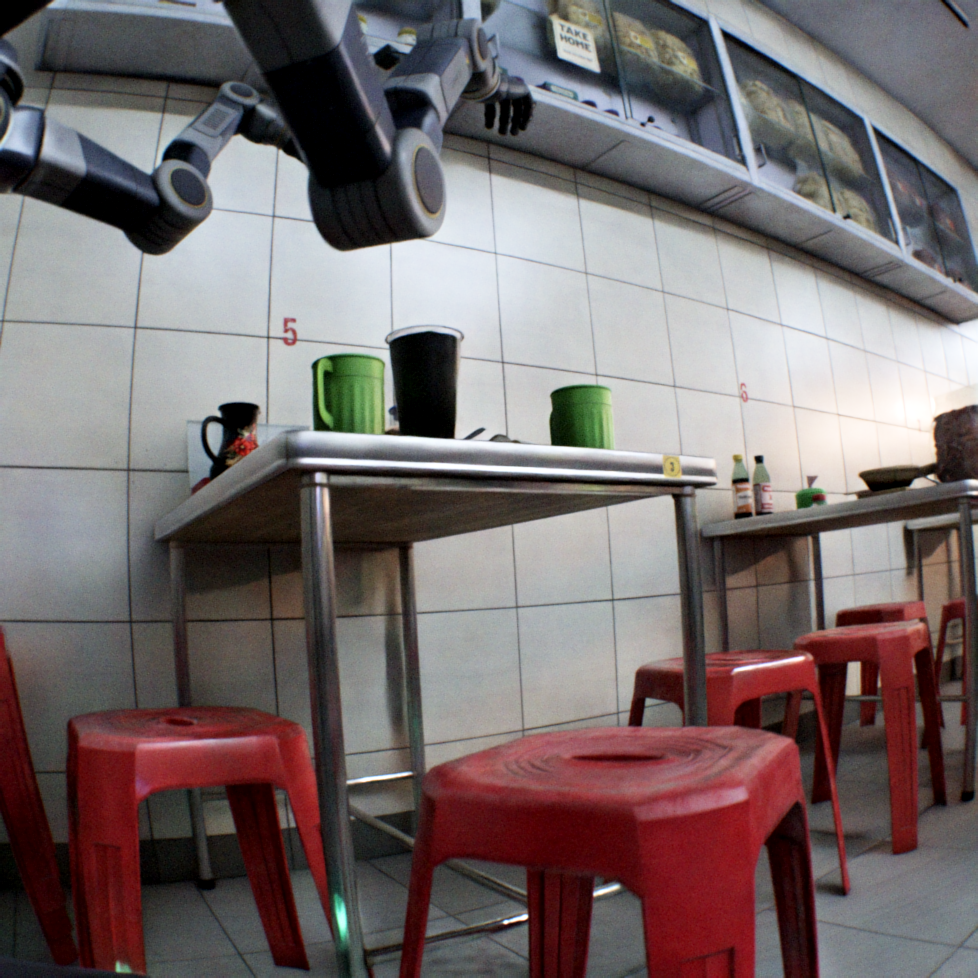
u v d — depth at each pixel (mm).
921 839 1297
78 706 1359
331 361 842
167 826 1408
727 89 2375
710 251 2519
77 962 939
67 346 1442
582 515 2063
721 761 551
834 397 2793
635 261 2313
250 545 1547
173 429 1548
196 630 1516
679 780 513
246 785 1020
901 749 1319
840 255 2874
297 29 448
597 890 877
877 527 2846
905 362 3194
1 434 1348
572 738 710
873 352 3030
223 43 1514
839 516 1832
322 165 544
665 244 2401
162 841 1396
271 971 1018
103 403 1473
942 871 1105
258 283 1687
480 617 1863
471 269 1993
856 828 1467
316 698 734
